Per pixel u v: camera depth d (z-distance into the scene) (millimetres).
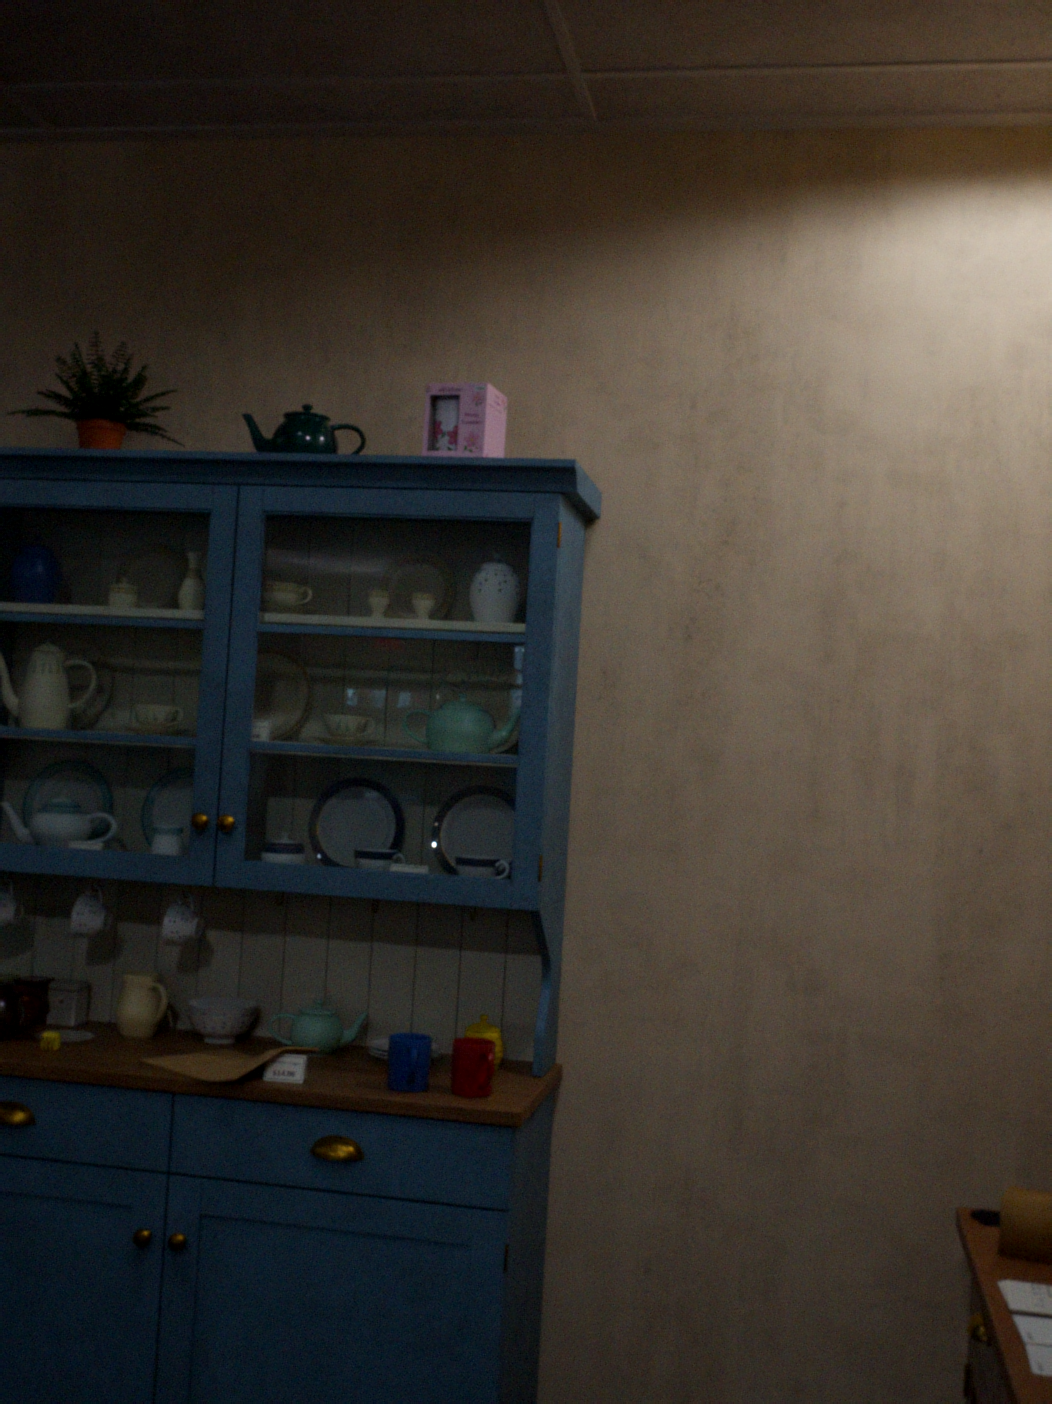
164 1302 2910
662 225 3295
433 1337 2823
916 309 3191
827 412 3214
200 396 3465
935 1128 3110
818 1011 3162
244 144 3474
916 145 3206
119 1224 2941
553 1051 3210
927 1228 3104
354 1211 2852
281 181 3454
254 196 3464
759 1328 3154
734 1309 3165
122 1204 2934
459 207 3377
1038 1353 2042
